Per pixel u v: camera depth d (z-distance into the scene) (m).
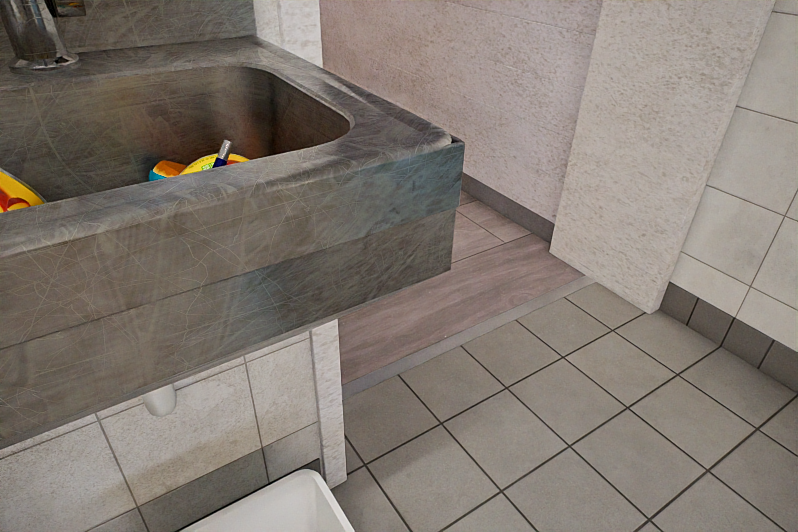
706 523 1.023
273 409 0.878
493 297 1.599
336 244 0.311
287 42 0.588
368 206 0.310
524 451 1.149
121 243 0.240
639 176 1.439
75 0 0.423
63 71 0.433
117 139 0.453
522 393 1.286
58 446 0.687
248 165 0.288
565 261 1.762
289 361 0.844
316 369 0.871
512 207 1.967
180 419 0.778
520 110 1.790
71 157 0.440
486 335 1.457
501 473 1.104
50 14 0.420
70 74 0.428
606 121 1.474
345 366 1.349
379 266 0.341
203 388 0.774
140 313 0.264
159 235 0.248
